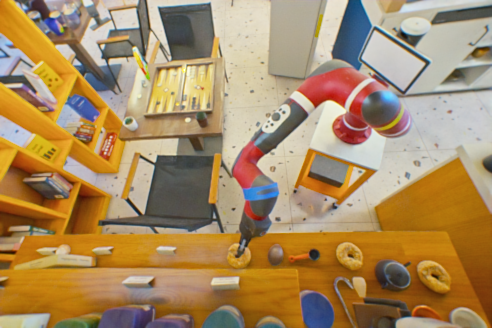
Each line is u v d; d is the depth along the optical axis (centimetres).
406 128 81.2
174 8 196.3
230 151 218.6
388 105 61.0
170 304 60.5
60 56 161.1
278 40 219.4
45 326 61.5
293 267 87.7
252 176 69.8
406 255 85.6
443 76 200.1
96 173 223.4
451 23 159.7
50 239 103.8
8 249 129.7
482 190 95.9
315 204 186.3
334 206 178.3
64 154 161.1
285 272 61.1
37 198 163.1
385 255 86.3
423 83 206.9
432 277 81.8
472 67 207.6
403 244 87.4
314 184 171.9
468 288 79.5
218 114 146.7
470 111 210.4
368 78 62.5
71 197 166.9
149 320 56.4
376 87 60.4
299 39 212.1
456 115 210.0
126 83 280.2
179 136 144.4
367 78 62.5
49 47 155.1
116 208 204.0
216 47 192.5
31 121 148.8
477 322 74.0
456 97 218.9
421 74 80.3
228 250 91.0
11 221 146.3
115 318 50.6
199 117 141.9
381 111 61.4
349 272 85.0
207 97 153.6
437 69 193.4
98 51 317.2
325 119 135.4
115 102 266.8
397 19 156.4
